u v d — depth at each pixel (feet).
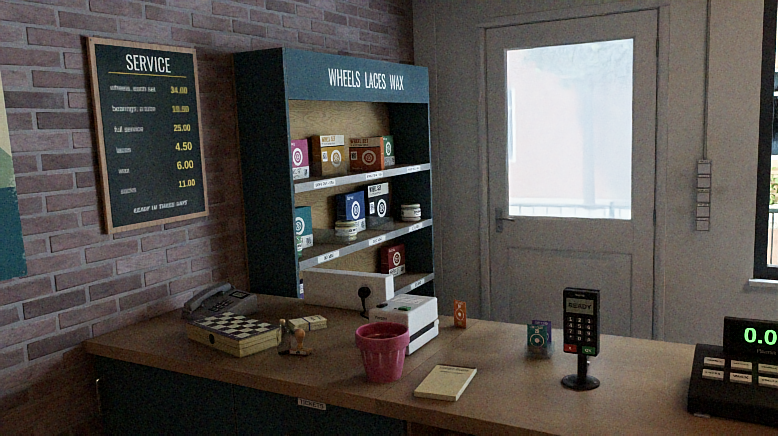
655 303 11.596
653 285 11.684
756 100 10.422
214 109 8.410
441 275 13.681
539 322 5.937
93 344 6.760
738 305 10.973
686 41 10.795
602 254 12.014
